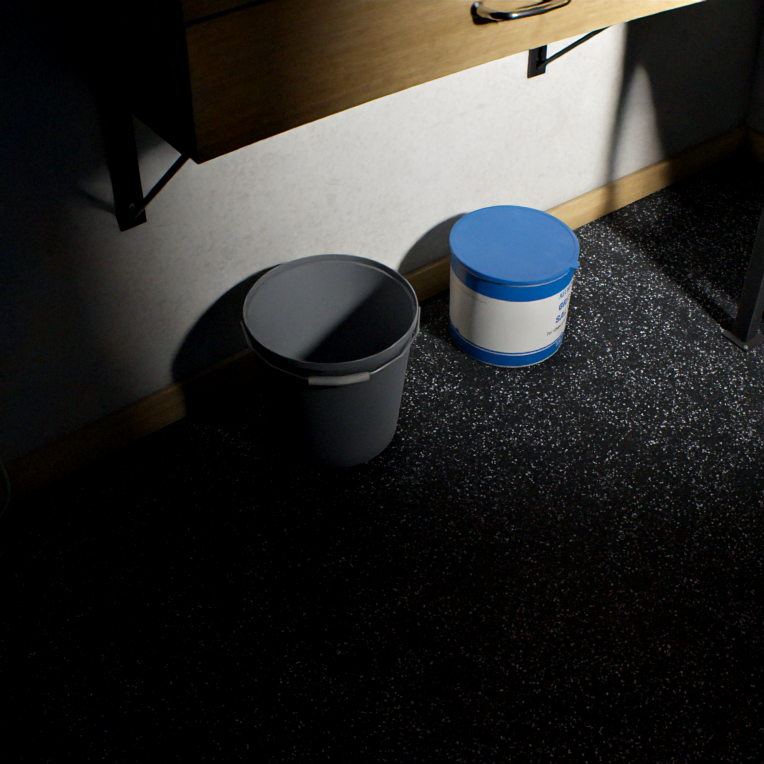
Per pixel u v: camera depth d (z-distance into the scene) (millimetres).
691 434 1683
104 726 1314
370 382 1505
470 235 1749
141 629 1427
